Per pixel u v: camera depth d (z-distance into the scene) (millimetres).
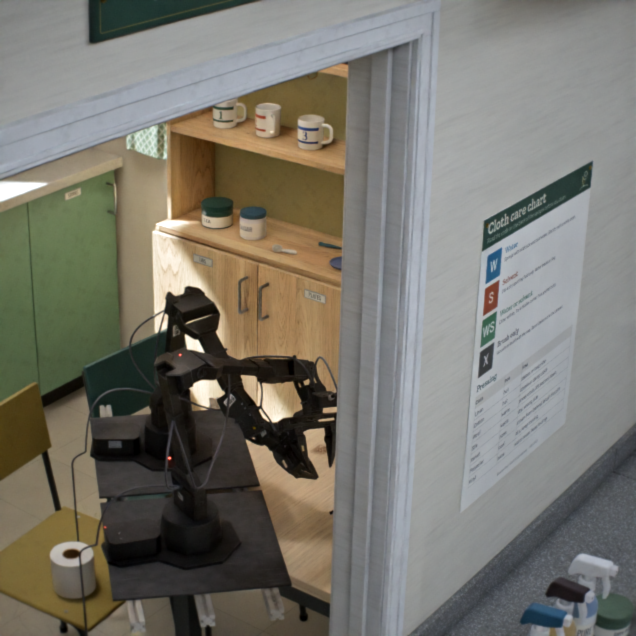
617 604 2523
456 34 2012
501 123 2206
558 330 2625
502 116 2202
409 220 2025
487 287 2316
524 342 2505
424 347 2191
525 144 2298
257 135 4377
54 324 4970
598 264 2714
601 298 2777
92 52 1406
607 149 2601
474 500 2514
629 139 2683
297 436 2949
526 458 2673
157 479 3242
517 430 2590
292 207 4570
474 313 2307
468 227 2206
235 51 1601
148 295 5172
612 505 2951
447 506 2429
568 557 2770
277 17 1648
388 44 1849
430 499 2363
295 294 4272
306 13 1694
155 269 4609
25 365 4898
